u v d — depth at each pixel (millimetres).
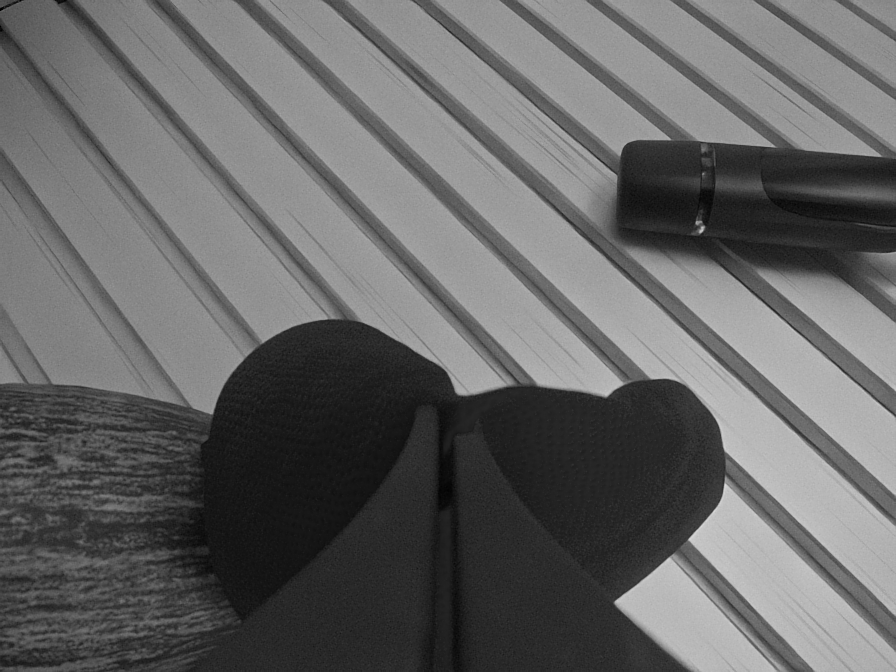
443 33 430
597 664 66
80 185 373
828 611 292
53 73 407
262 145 388
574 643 69
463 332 356
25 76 421
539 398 124
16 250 355
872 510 311
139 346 347
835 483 316
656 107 409
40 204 369
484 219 372
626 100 423
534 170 387
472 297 351
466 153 390
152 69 410
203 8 433
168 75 409
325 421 159
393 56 432
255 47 420
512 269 373
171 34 423
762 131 412
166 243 374
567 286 355
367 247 362
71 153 382
